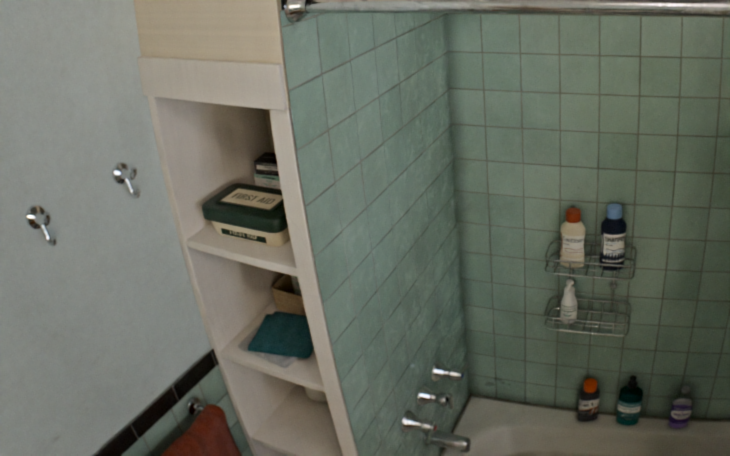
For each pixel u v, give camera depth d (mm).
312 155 1051
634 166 1617
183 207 1165
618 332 1740
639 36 1542
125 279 1008
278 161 1023
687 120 1547
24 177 804
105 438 869
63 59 898
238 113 1358
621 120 1602
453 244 1783
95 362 894
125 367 967
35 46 838
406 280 1446
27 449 679
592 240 1700
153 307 1072
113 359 941
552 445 1796
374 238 1282
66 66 905
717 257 1594
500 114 1704
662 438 1685
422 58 1536
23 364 731
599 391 1779
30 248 798
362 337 1214
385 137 1337
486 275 1834
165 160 1123
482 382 1945
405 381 1428
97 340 911
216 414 1096
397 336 1388
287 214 1044
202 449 1010
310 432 1335
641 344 1725
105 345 928
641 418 1772
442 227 1690
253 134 1412
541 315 1809
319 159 1073
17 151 794
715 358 1659
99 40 981
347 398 1134
